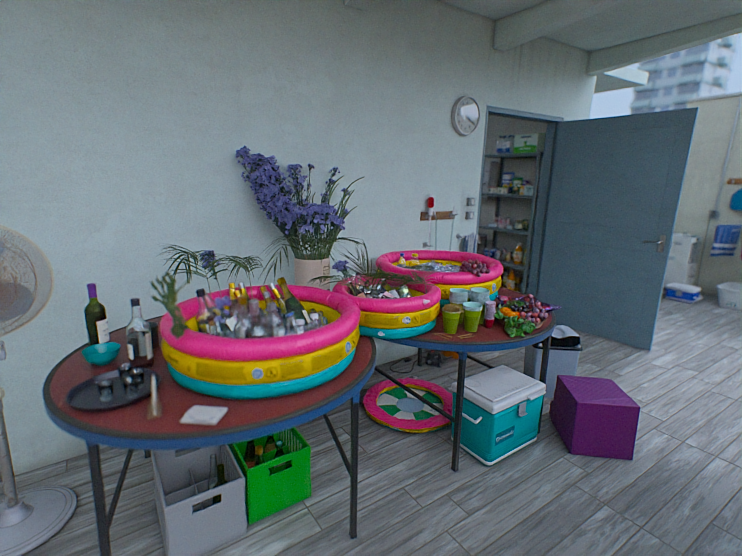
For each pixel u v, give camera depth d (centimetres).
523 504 197.5
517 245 511.1
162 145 219.5
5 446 173.6
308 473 195.1
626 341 391.1
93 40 196.1
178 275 236.5
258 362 138.8
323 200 269.1
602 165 386.2
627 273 382.4
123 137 209.3
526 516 190.7
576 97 419.2
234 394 140.8
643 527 187.6
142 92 210.2
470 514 190.7
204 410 134.4
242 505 174.6
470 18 321.4
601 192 389.7
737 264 548.0
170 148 221.8
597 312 406.5
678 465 228.8
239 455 186.1
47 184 196.5
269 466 182.3
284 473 187.5
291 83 251.8
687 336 419.2
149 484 206.0
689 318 474.9
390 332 196.9
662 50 367.3
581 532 183.4
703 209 569.6
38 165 193.5
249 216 252.9
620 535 182.9
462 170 349.1
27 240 155.7
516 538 179.1
